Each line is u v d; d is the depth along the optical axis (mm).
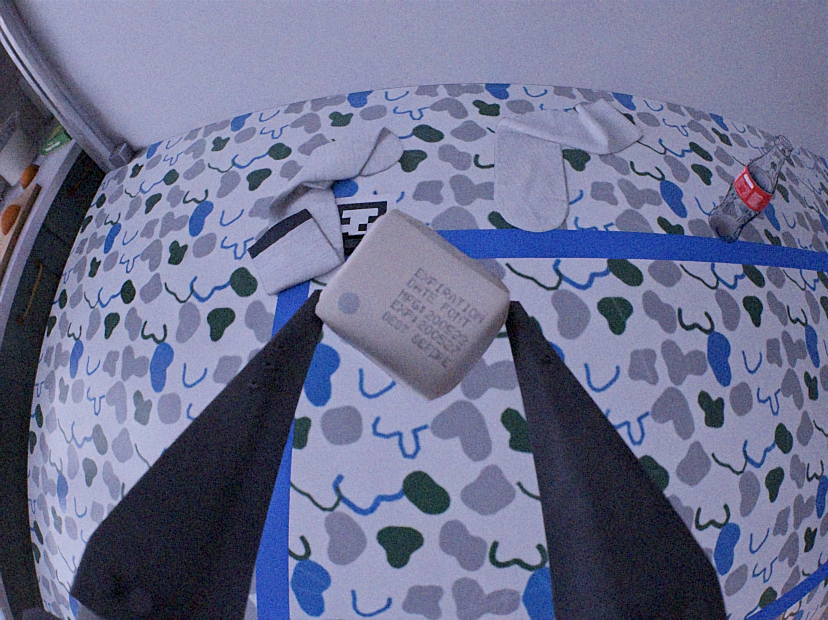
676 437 287
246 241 433
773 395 276
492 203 408
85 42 308
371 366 355
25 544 324
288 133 504
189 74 446
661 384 310
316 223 422
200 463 53
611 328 338
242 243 432
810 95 281
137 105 477
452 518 293
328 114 509
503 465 306
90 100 427
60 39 273
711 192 384
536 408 78
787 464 240
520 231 390
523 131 431
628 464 56
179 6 322
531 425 80
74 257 495
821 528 181
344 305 95
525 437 312
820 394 255
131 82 426
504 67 467
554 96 475
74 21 257
